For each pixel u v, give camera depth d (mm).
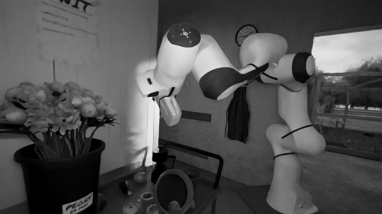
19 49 557
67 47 663
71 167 392
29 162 355
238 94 2354
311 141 635
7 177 570
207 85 384
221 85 375
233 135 2462
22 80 572
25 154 423
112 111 430
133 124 974
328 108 8076
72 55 680
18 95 358
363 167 3398
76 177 406
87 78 740
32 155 447
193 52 343
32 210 395
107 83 817
